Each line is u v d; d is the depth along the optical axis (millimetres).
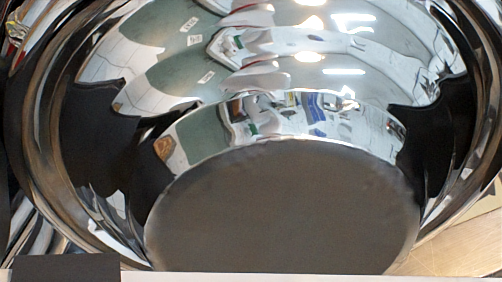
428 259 395
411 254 398
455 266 391
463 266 390
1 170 187
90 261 122
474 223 402
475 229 400
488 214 404
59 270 120
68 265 121
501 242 394
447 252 396
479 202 408
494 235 397
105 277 118
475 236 398
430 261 394
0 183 187
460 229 402
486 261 390
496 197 408
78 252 383
